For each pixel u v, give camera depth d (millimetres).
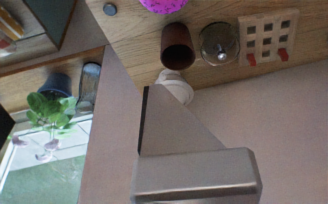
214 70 715
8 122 97
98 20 574
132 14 571
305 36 658
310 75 703
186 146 68
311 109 639
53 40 1050
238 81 752
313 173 546
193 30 615
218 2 569
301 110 644
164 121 76
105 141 733
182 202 57
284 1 581
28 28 985
